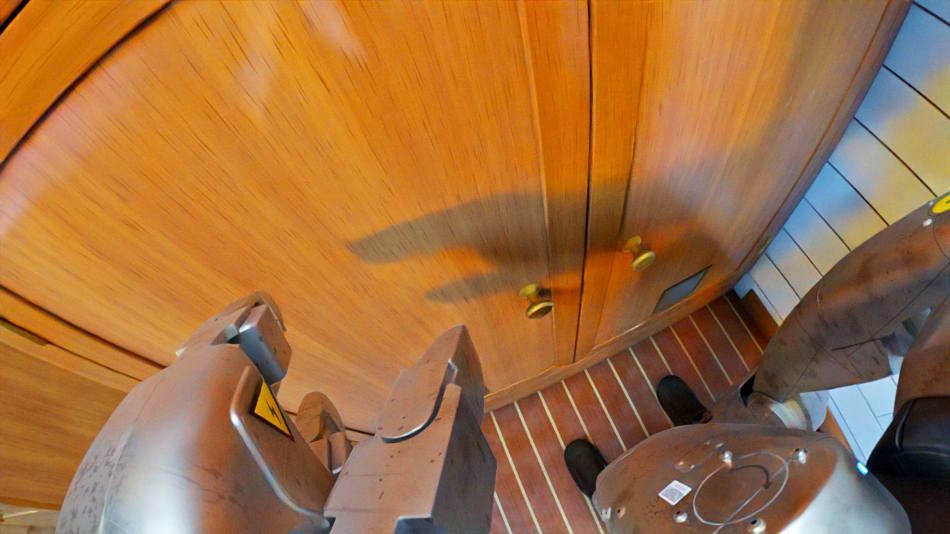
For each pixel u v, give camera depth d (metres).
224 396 0.053
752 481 0.093
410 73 0.154
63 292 0.152
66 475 0.541
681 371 0.716
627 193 0.291
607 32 0.162
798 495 0.072
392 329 0.331
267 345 0.096
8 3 0.051
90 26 0.076
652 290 0.516
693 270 0.524
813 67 0.234
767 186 0.392
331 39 0.128
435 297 0.313
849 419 0.476
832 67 0.242
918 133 0.247
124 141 0.117
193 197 0.155
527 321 0.426
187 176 0.146
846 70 0.252
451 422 0.069
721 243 0.482
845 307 0.194
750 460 0.105
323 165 0.175
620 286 0.450
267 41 0.118
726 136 0.275
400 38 0.139
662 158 0.269
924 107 0.227
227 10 0.101
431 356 0.100
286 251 0.210
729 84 0.224
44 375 0.596
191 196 0.154
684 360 0.726
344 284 0.256
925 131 0.237
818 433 0.094
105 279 0.163
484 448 0.081
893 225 0.168
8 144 0.082
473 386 0.100
